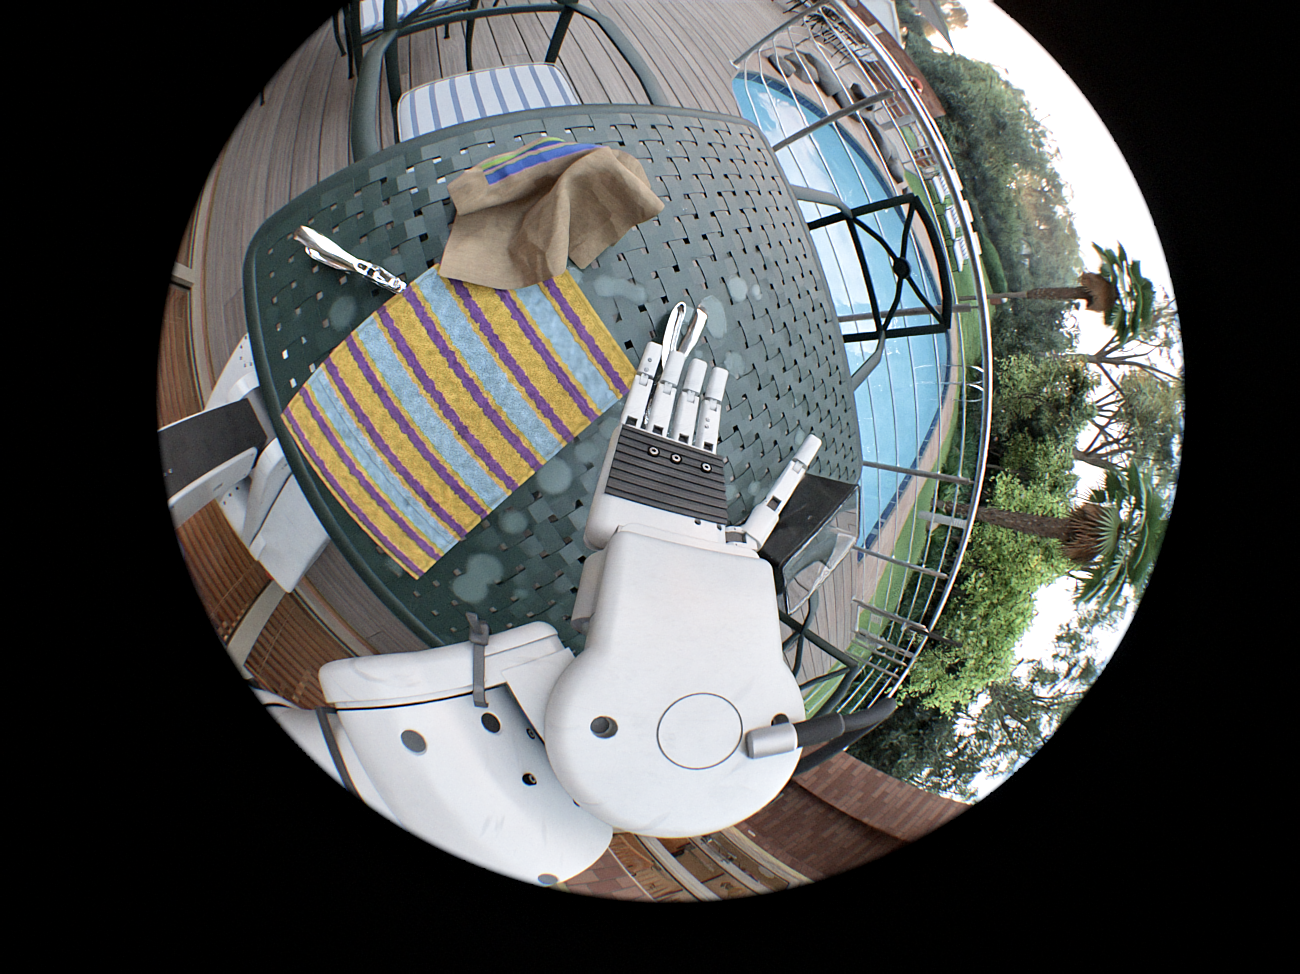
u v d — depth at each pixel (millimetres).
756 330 460
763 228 468
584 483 334
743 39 1454
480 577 268
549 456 307
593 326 326
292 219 119
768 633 83
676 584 90
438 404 246
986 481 6129
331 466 179
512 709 61
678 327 376
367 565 196
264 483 205
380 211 191
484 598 270
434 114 338
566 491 325
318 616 411
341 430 188
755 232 455
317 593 462
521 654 68
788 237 501
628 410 226
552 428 308
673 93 1150
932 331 775
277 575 222
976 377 6271
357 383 198
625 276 348
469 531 267
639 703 54
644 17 979
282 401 145
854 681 4038
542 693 59
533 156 212
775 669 71
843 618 2531
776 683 67
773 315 478
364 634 550
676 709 55
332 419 182
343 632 476
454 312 249
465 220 241
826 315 564
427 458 241
